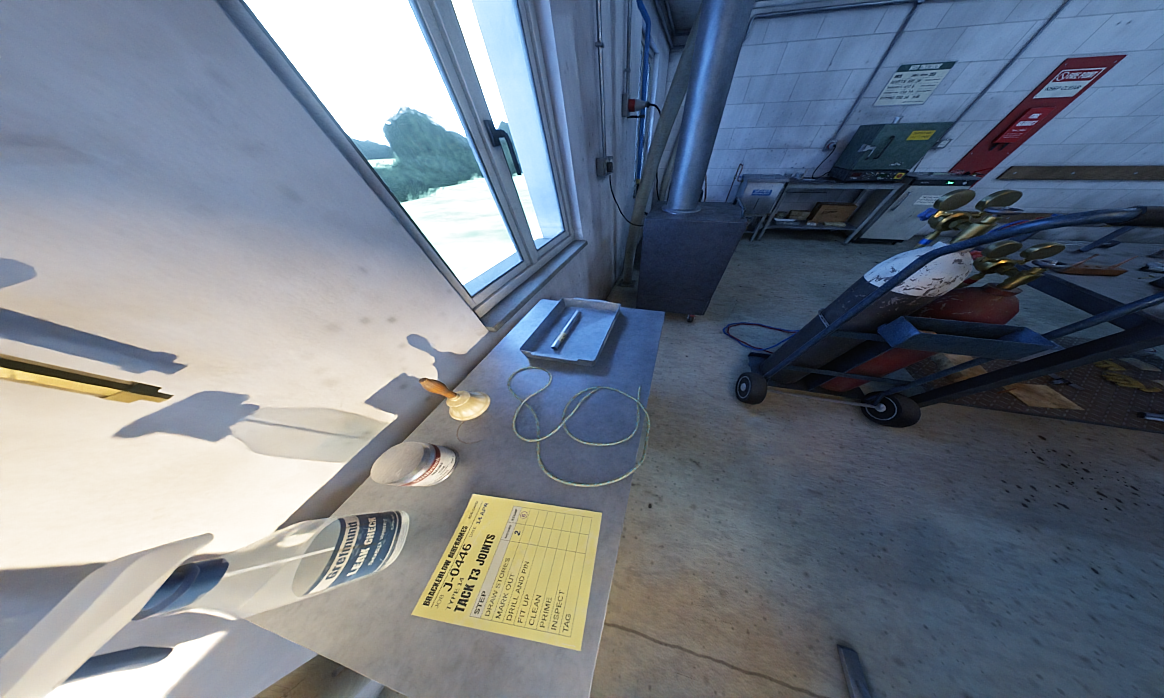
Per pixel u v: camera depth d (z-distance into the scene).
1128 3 1.725
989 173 2.597
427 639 0.268
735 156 2.915
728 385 1.359
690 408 1.250
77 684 0.238
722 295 2.123
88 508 0.224
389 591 0.297
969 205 2.858
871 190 2.926
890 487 0.955
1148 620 0.687
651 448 1.093
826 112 2.463
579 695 0.239
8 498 0.194
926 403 1.055
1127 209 0.353
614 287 2.275
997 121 2.290
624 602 0.733
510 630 0.271
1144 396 1.012
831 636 0.676
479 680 0.247
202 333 0.260
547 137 0.861
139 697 0.274
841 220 3.006
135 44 0.201
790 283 2.268
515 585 0.298
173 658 0.291
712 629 0.689
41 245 0.186
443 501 0.371
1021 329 0.662
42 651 0.130
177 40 0.216
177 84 0.220
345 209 0.348
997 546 0.814
